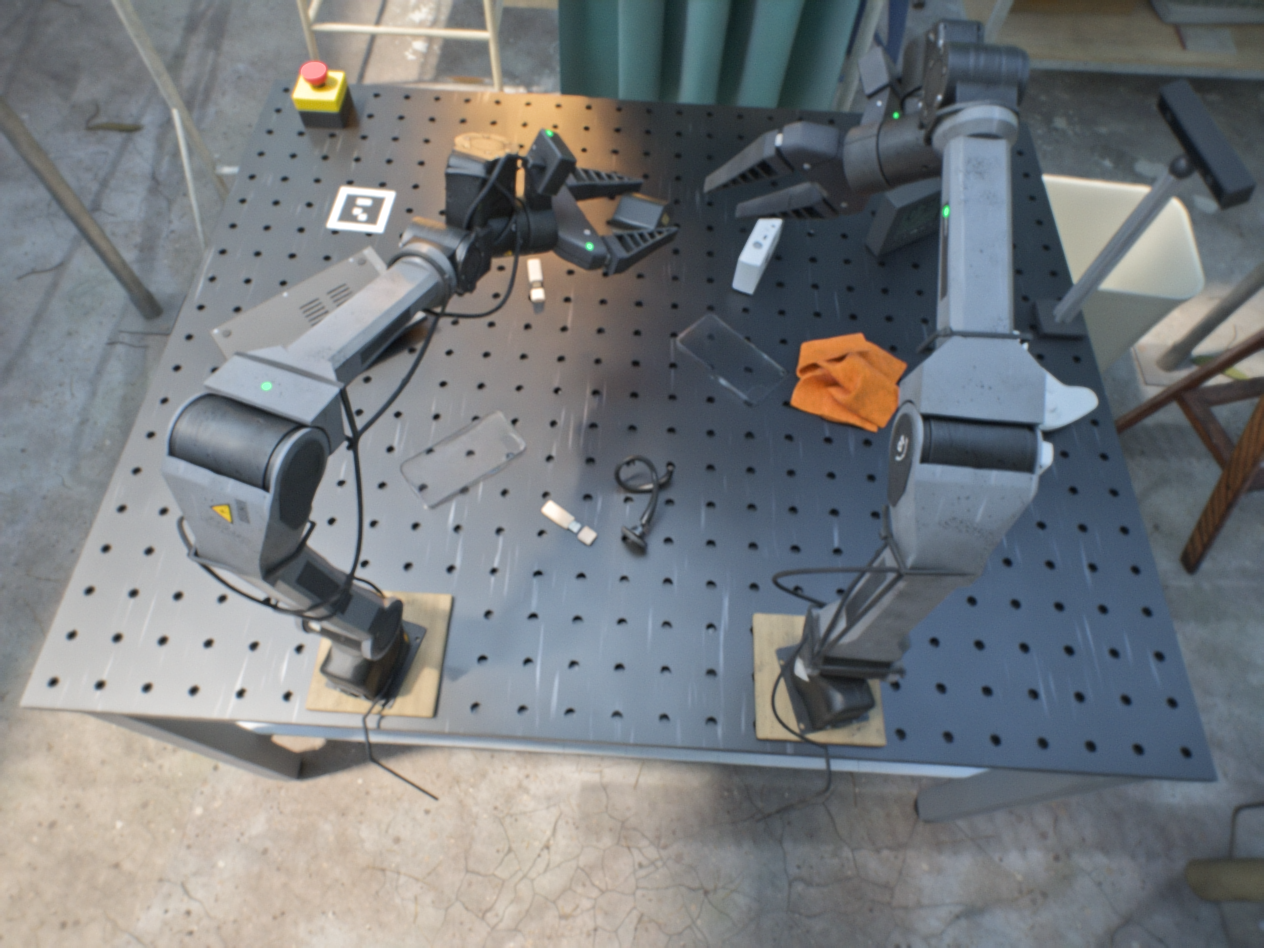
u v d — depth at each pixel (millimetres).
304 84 1253
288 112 1301
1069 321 1109
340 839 1439
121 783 1475
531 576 925
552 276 1146
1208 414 1658
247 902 1388
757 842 1453
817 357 1057
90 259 2082
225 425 497
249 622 891
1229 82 2546
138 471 991
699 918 1392
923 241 1196
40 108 2357
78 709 842
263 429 498
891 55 2213
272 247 1160
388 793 1477
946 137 562
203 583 912
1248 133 2429
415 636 874
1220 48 2194
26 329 1968
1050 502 988
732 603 915
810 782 1504
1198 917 1412
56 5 2596
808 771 1514
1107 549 959
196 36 2537
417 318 1058
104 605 897
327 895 1396
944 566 547
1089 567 960
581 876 1419
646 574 930
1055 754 843
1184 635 1661
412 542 942
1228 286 2129
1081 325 1109
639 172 1253
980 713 862
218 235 1168
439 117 1304
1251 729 1572
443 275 656
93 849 1422
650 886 1414
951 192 549
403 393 1043
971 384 514
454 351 1078
